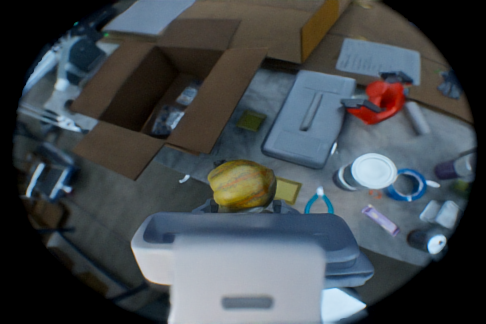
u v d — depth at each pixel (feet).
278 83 2.436
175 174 5.478
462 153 1.699
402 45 2.192
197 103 1.758
